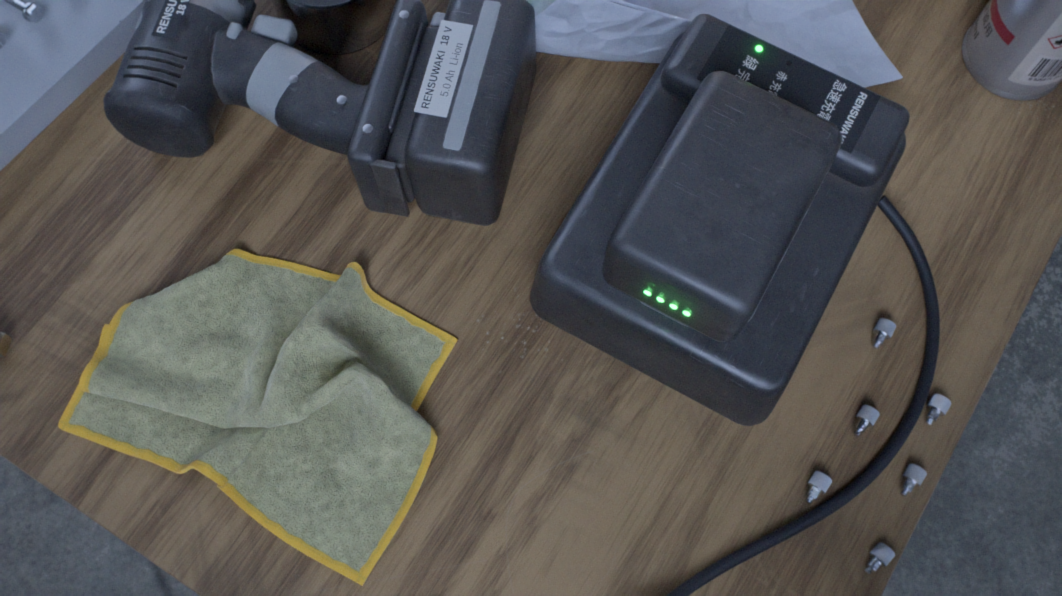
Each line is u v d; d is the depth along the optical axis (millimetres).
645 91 606
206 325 607
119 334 601
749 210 504
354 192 647
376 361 604
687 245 497
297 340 577
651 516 582
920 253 627
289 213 641
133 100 596
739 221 502
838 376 613
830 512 578
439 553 572
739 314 491
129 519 574
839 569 574
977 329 625
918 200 654
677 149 516
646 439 597
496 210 620
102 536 1380
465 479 586
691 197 506
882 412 606
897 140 572
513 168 656
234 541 571
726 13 699
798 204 508
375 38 681
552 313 595
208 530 573
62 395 598
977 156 666
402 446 580
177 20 613
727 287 490
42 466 583
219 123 662
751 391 547
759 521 582
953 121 675
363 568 566
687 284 493
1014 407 1472
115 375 585
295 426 592
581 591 567
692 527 580
